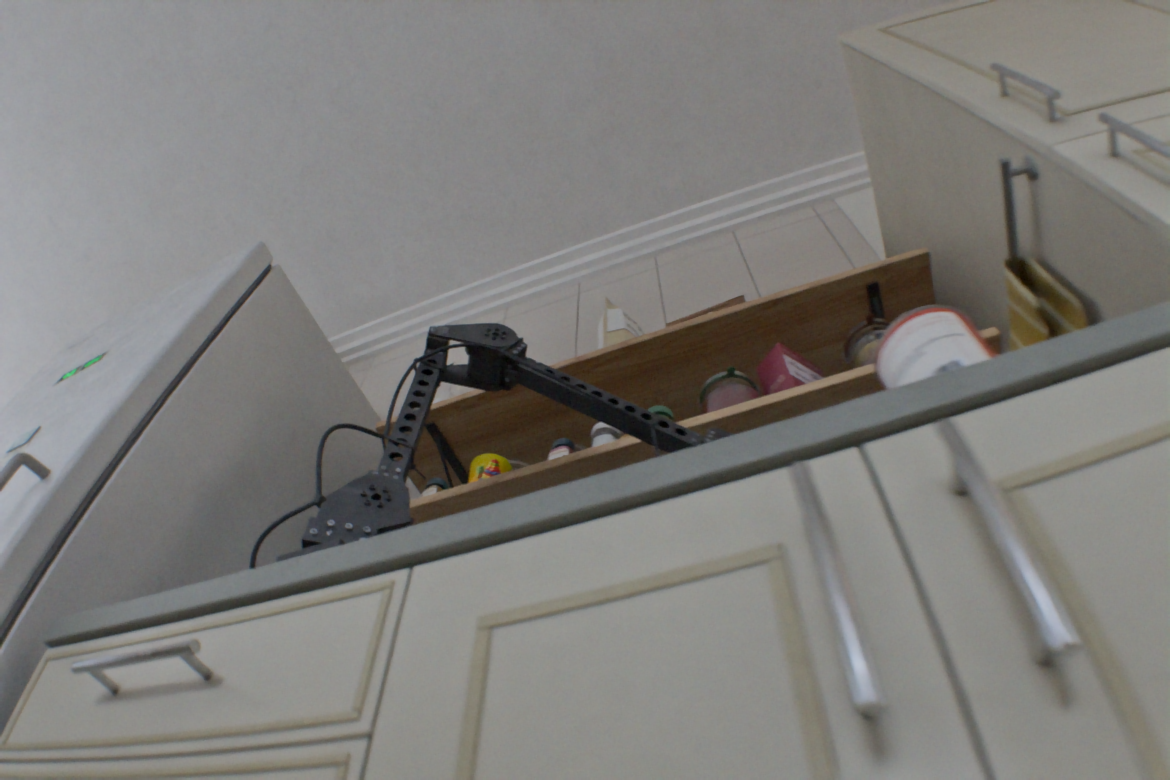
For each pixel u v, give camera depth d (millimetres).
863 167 2119
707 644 408
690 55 1982
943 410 471
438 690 454
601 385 1444
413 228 2316
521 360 1053
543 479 1194
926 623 363
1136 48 850
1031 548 369
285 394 1384
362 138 2134
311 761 438
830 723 342
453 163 2187
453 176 2212
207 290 1278
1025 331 848
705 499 502
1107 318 704
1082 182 666
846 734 334
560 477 1191
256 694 509
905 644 358
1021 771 282
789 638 388
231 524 1132
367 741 440
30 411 1204
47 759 530
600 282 2251
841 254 1851
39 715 585
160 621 631
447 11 1911
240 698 512
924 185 1218
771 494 481
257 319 1358
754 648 394
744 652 395
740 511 480
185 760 477
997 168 876
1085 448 402
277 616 575
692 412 1481
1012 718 303
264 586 598
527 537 546
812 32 1926
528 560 520
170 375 1088
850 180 2119
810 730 341
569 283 2312
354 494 774
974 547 386
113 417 949
